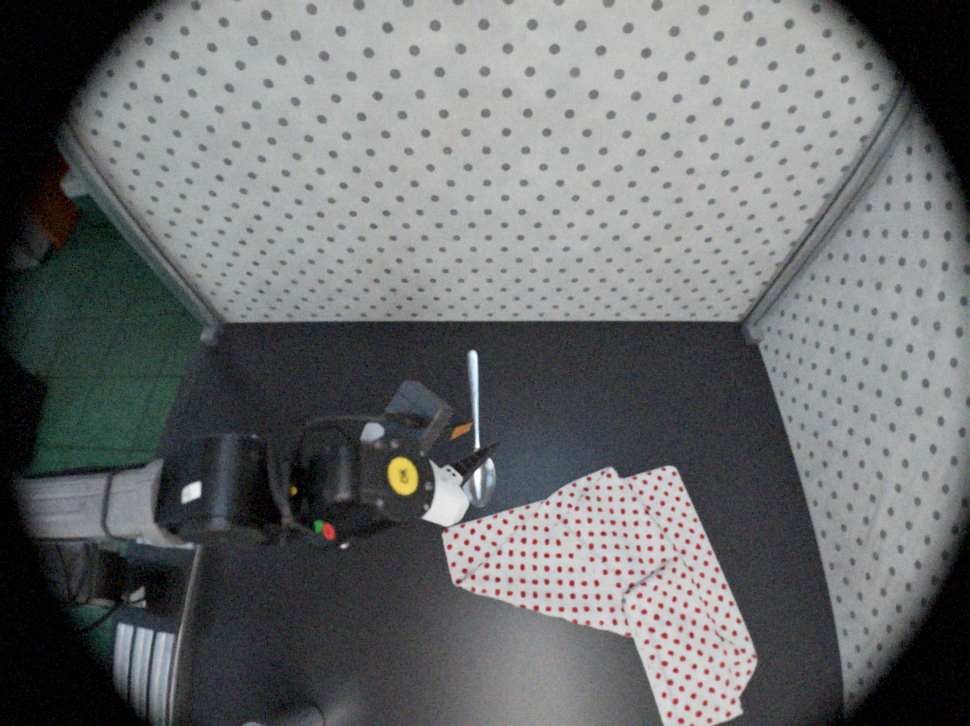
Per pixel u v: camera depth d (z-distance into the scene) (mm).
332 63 452
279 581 634
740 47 428
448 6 405
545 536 665
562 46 440
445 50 445
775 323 788
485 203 627
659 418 768
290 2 392
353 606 618
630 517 675
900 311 503
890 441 518
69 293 1871
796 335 726
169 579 592
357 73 463
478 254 716
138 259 1966
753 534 664
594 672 573
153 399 1581
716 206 624
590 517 667
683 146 541
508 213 643
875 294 546
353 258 724
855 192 558
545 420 767
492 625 607
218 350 846
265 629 598
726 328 866
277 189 599
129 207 599
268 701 549
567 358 832
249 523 238
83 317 1792
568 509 682
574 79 472
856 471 579
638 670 573
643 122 515
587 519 666
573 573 638
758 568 637
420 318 871
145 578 547
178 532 228
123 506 239
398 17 413
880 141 480
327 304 832
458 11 410
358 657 583
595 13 410
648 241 689
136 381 1621
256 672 568
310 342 853
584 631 601
